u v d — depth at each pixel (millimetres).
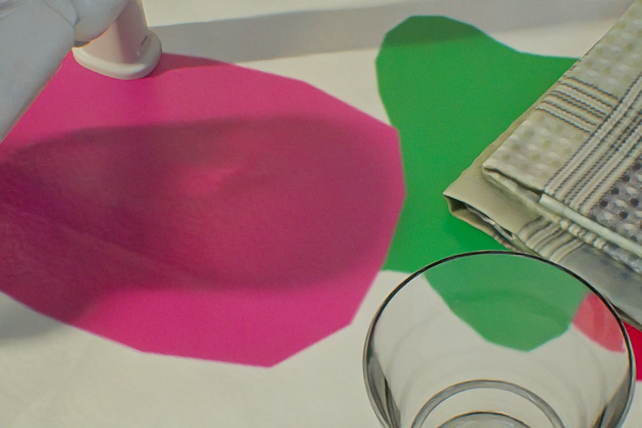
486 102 693
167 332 628
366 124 688
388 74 705
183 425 603
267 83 704
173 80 707
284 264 645
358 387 610
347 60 710
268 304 634
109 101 701
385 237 652
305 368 616
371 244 650
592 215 627
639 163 650
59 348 625
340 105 695
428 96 696
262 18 728
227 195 667
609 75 674
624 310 607
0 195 671
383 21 724
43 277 646
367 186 668
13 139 690
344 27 722
